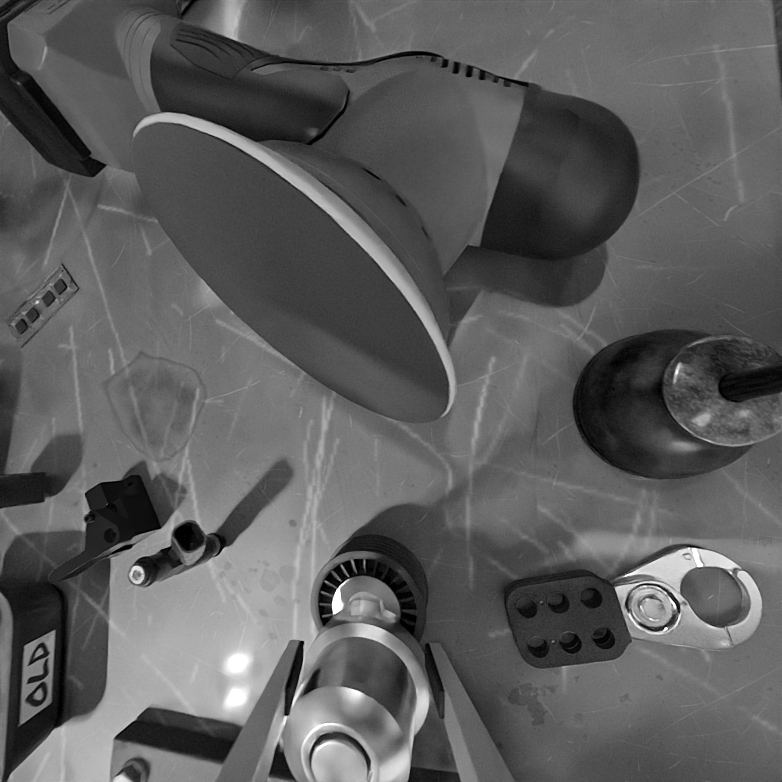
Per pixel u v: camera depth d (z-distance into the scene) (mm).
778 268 184
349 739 133
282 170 84
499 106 147
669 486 184
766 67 196
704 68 203
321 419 228
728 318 187
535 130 146
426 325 101
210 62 185
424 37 243
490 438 205
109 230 284
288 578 221
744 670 169
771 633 169
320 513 221
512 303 211
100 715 238
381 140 139
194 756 205
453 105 147
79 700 242
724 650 164
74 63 189
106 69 198
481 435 206
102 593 248
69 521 260
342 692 137
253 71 180
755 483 176
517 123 147
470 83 149
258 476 233
